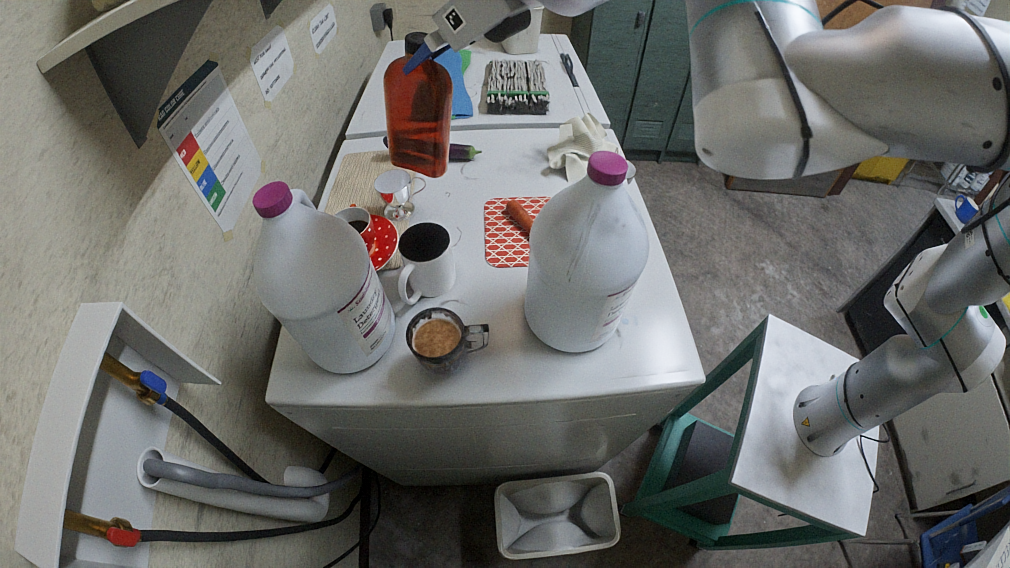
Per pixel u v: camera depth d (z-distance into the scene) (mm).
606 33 1735
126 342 373
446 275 629
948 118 127
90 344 276
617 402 600
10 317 198
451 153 844
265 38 705
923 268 357
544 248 460
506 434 705
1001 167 125
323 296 422
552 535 1061
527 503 1203
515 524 1136
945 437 1003
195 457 489
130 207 393
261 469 676
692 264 1973
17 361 202
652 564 1168
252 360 704
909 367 408
